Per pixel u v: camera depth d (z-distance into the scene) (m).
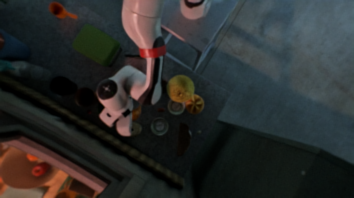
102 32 0.962
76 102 0.951
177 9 1.110
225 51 1.938
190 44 1.098
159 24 0.548
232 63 1.929
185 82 0.897
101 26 1.063
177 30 1.101
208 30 1.099
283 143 0.576
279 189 0.488
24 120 0.785
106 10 1.983
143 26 0.515
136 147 1.015
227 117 1.893
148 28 0.521
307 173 0.444
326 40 1.932
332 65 1.915
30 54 1.056
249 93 1.906
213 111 1.023
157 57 0.564
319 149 0.452
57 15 1.030
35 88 1.043
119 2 1.987
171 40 1.953
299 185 0.444
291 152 0.519
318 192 0.442
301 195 0.441
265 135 0.695
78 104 0.952
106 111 0.725
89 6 1.987
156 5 0.494
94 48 0.955
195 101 0.985
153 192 0.778
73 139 0.803
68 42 1.059
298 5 1.959
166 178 0.905
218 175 0.885
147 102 0.646
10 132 0.720
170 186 0.929
